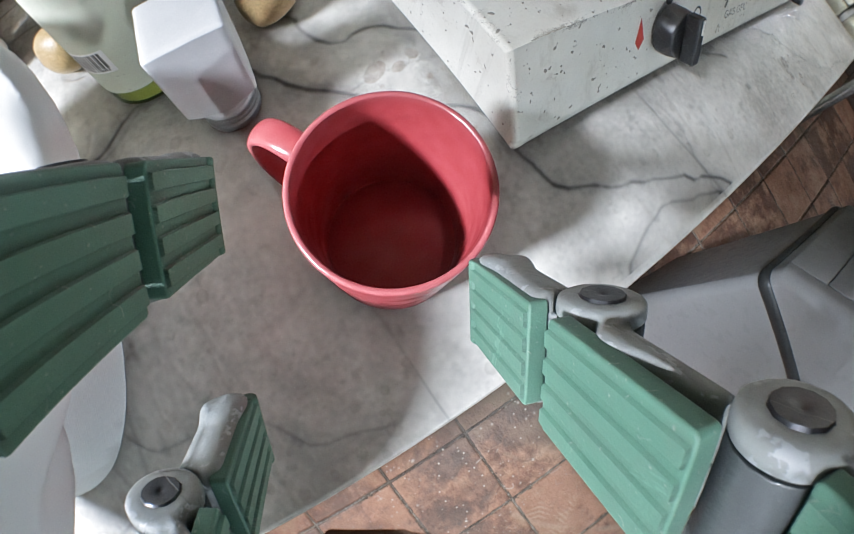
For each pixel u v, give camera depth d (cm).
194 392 21.8
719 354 72.8
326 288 23.6
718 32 27.2
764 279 55.7
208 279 23.0
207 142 24.4
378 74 26.1
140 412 21.2
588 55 21.4
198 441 7.1
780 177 132.8
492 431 107.8
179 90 17.9
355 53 26.3
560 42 19.7
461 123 15.5
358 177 22.8
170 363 21.9
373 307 23.6
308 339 23.0
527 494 105.5
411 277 23.7
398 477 103.9
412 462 104.6
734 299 64.2
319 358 22.9
